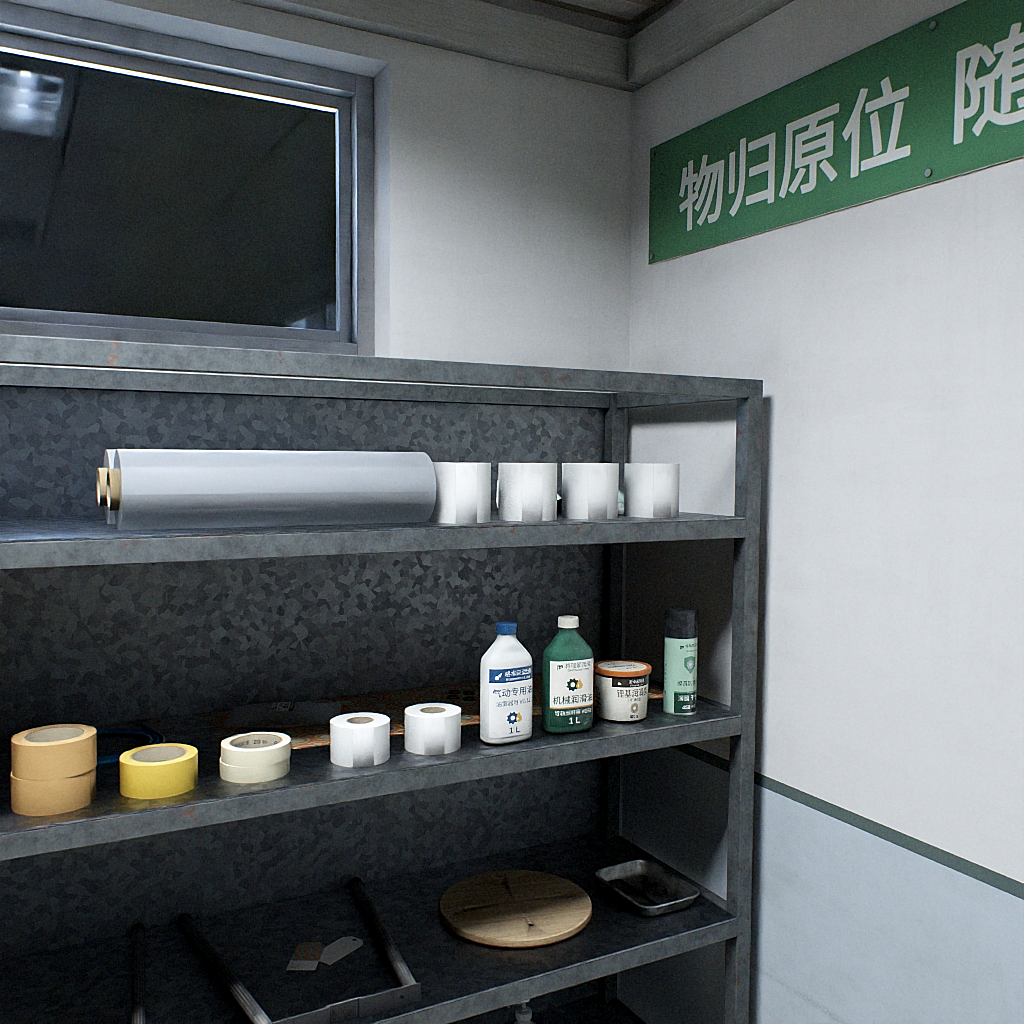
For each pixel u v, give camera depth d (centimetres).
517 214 210.9
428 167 200.3
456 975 164.9
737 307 193.7
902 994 161.8
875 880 166.3
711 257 200.3
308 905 190.3
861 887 169.0
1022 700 141.6
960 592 150.3
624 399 217.9
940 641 153.7
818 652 176.7
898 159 157.9
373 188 204.2
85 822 129.1
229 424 182.5
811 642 178.1
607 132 220.7
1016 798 142.8
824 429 174.1
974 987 149.7
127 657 176.2
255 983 162.0
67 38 175.7
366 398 193.1
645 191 219.9
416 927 181.7
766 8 181.3
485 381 154.0
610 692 177.6
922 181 153.9
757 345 188.9
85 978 163.2
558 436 217.5
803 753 180.6
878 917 165.9
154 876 180.7
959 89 147.7
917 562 157.2
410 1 191.2
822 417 174.5
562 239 216.7
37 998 157.1
